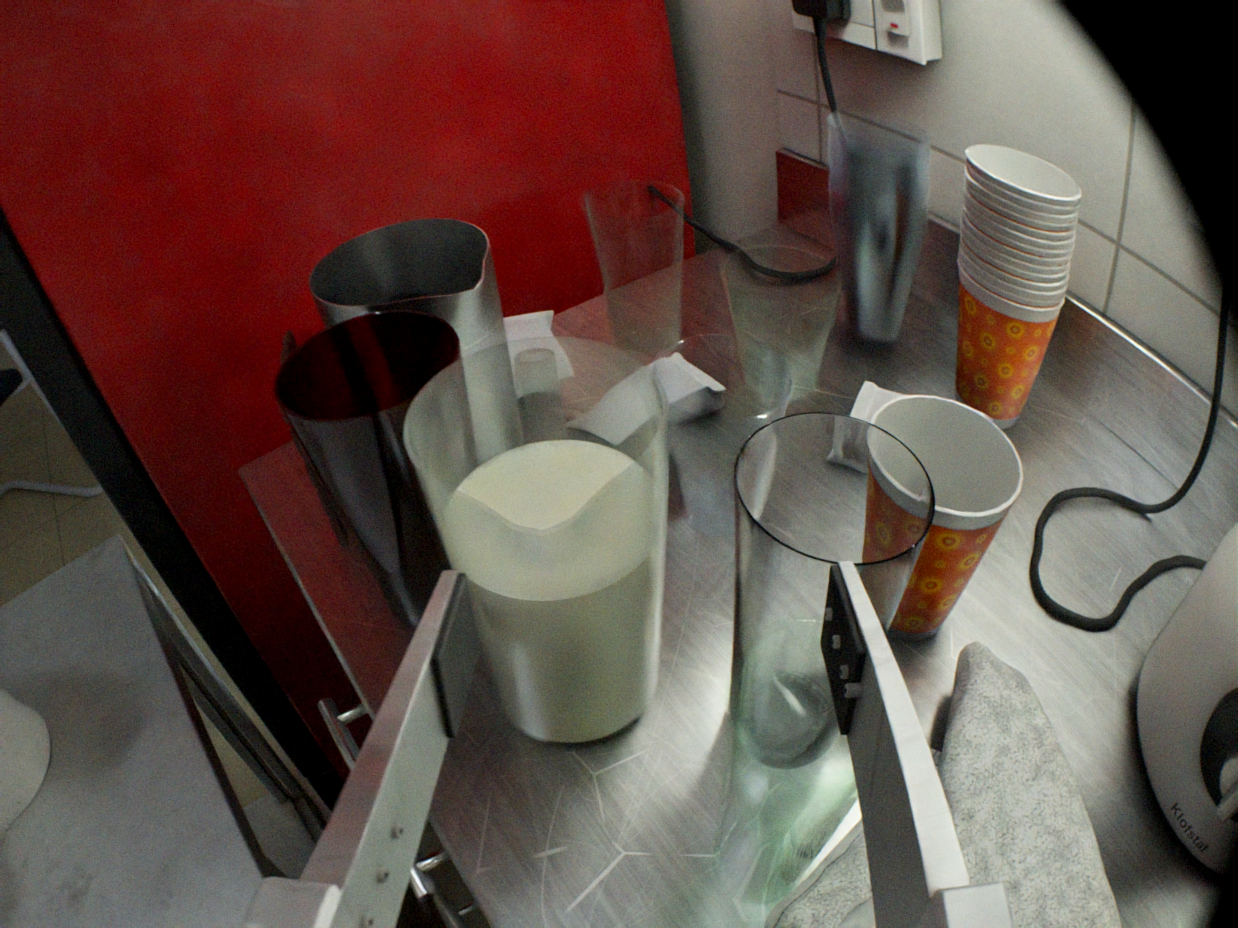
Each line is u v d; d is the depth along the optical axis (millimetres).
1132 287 320
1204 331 270
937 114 409
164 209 551
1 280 529
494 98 592
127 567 804
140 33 450
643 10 573
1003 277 339
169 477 706
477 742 395
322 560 506
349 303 462
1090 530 353
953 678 335
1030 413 425
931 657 347
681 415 487
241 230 589
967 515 269
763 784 337
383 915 137
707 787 345
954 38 345
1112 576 329
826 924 265
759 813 329
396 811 145
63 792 637
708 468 472
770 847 317
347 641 459
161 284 590
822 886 285
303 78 524
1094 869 215
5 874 594
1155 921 208
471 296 372
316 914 112
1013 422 418
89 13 424
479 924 1159
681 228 757
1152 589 312
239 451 721
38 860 596
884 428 327
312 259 631
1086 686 300
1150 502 345
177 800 605
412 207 635
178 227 565
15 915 565
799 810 323
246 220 585
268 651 896
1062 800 241
